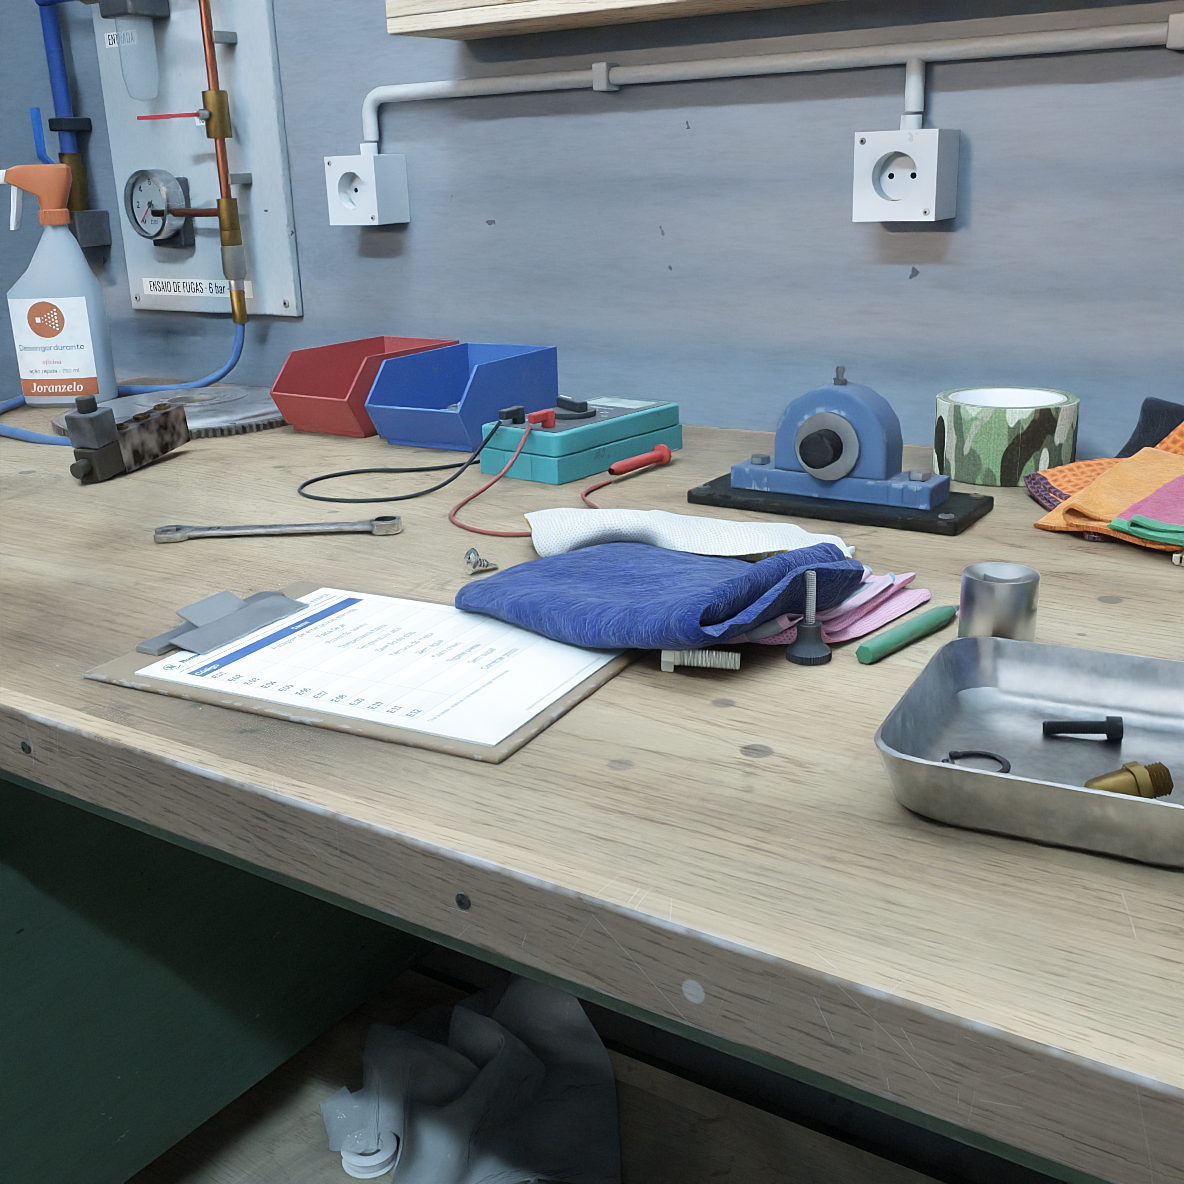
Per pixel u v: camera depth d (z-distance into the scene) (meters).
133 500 1.024
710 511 0.932
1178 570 0.767
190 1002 1.203
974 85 1.056
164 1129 1.200
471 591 0.718
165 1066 1.190
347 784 0.535
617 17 1.157
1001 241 1.077
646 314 1.284
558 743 0.566
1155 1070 0.353
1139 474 0.871
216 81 1.458
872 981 0.395
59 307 1.421
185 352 1.680
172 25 1.518
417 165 1.391
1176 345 1.025
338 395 1.330
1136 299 1.032
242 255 1.514
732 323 1.235
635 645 0.628
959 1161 1.351
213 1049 1.236
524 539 0.879
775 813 0.499
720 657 0.636
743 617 0.615
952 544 0.833
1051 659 0.575
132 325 1.724
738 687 0.619
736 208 1.200
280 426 1.299
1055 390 1.020
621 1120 1.338
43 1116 1.086
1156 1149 0.354
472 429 1.143
